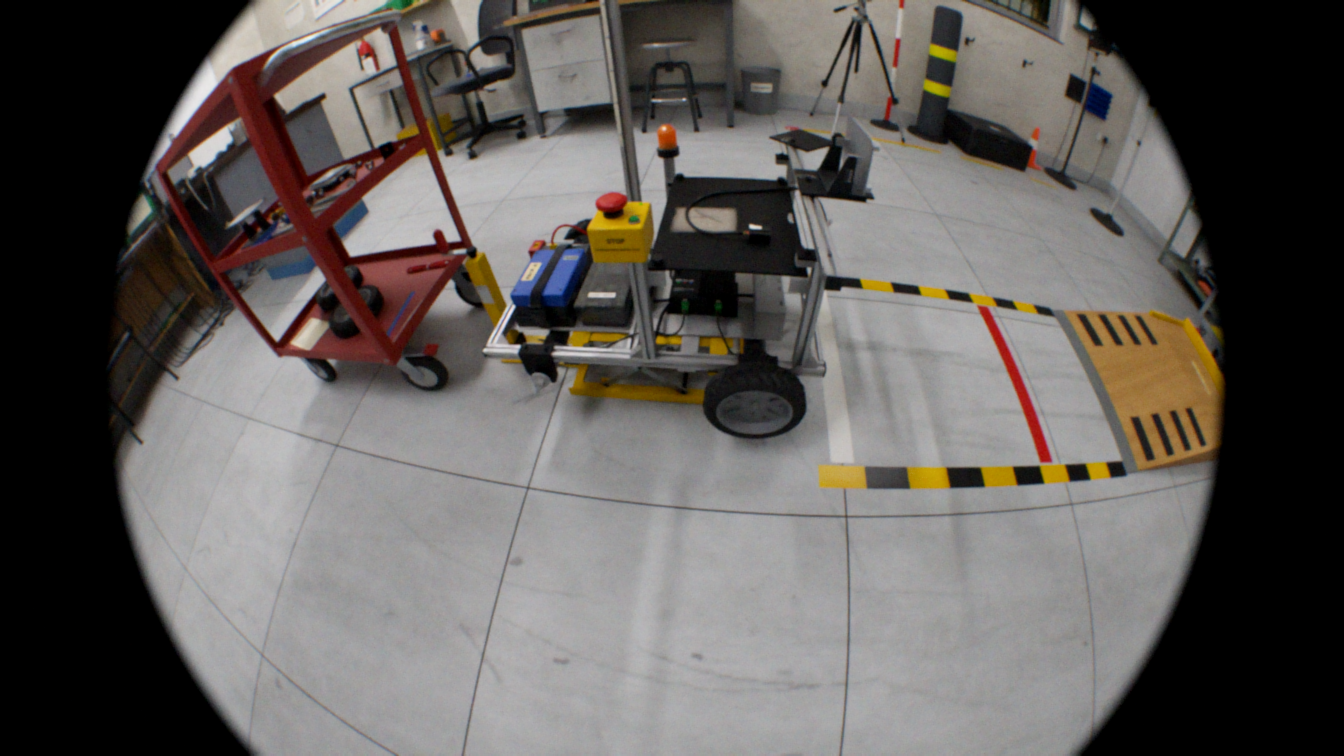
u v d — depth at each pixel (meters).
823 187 0.543
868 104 2.073
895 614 0.542
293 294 1.377
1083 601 0.446
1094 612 0.421
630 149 0.552
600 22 1.530
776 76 1.907
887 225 1.254
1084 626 0.413
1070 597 0.463
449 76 2.189
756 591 0.603
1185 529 0.413
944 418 0.767
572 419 0.845
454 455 0.805
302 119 1.171
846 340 0.927
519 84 2.271
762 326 0.688
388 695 0.479
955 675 0.449
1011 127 1.836
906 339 0.916
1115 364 0.759
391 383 0.953
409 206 1.725
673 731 0.468
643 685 0.519
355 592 0.603
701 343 0.719
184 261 1.180
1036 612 0.472
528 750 0.444
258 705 0.383
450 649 0.550
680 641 0.562
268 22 1.389
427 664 0.528
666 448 0.787
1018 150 1.656
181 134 0.277
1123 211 1.611
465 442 0.824
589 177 1.614
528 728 0.470
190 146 0.350
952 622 0.510
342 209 0.556
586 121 2.234
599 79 1.782
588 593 0.620
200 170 0.913
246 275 1.718
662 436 0.805
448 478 0.770
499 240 1.345
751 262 0.545
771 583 0.609
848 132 0.525
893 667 0.486
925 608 0.537
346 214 1.645
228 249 0.611
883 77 1.905
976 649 0.467
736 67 2.075
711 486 0.730
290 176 0.419
